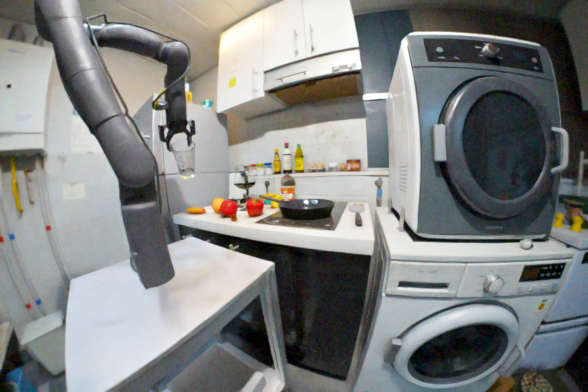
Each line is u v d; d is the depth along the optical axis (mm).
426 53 272
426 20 606
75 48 104
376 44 790
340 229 482
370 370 429
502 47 172
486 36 187
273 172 1256
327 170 1088
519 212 222
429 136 320
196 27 791
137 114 752
